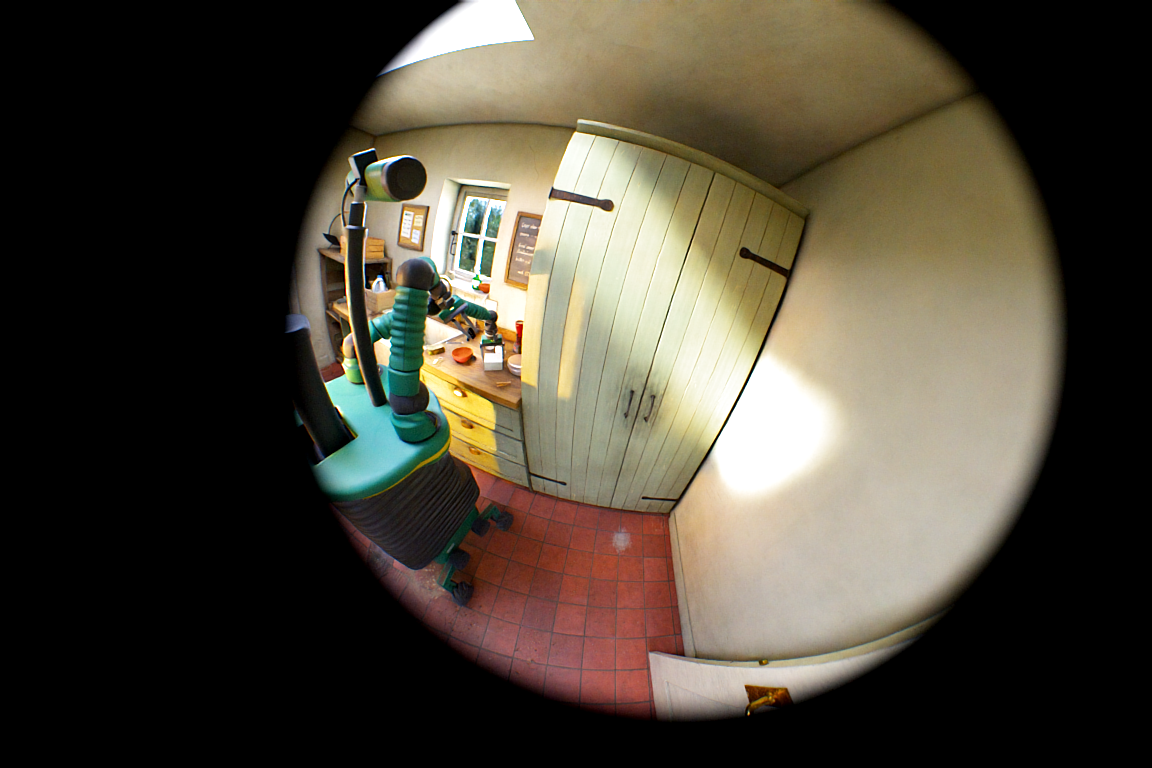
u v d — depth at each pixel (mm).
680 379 830
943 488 136
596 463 926
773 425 652
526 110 647
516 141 801
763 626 243
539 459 883
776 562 366
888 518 200
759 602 314
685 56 349
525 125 775
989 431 100
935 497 142
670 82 476
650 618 492
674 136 831
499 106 570
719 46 289
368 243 542
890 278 359
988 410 112
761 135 642
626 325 736
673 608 565
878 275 394
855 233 479
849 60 184
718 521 702
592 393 799
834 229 569
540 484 949
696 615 465
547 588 486
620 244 651
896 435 266
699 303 748
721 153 876
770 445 628
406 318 237
